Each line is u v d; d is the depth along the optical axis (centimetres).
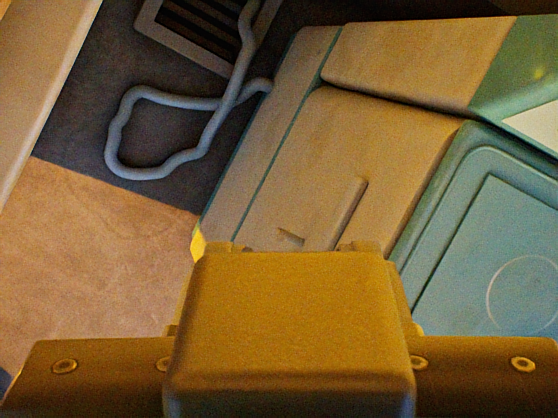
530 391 12.1
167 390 9.1
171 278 140.0
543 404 11.8
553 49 53.1
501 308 64.4
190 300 10.7
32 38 46.7
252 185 107.7
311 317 10.1
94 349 13.3
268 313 10.2
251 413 9.0
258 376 9.0
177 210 137.3
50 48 47.0
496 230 62.5
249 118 136.5
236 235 104.0
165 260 139.0
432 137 63.6
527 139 60.6
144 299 139.7
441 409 11.8
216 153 136.5
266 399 9.0
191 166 136.0
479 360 12.8
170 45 122.0
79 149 130.7
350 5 136.2
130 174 131.5
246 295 10.7
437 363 12.7
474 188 61.4
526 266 64.0
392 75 77.5
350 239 69.3
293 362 9.2
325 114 91.7
